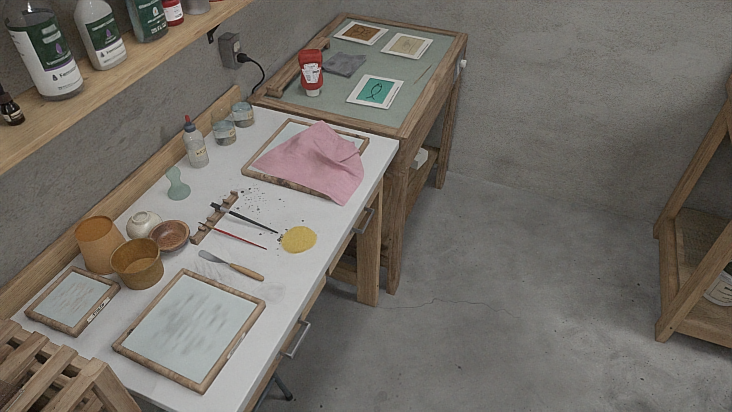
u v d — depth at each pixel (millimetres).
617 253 2431
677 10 1922
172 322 1102
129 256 1222
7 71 1003
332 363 2004
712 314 1972
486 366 1995
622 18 2017
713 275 1756
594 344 2067
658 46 2032
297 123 1666
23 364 833
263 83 1952
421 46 2113
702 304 2008
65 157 1191
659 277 2323
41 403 1256
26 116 977
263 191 1443
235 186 1459
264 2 1806
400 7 2356
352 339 2084
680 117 2181
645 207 2539
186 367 1024
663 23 1970
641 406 1873
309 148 1487
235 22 1677
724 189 2313
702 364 1998
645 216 2573
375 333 2106
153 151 1473
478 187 2784
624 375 1965
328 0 2287
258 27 1814
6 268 1120
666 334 2028
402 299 2233
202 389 985
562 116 2396
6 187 1069
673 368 1986
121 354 1056
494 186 2791
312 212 1380
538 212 2640
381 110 1767
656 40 2020
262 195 1431
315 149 1479
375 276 2046
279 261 1252
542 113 2426
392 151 1583
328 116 1726
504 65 2344
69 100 1020
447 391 1919
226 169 1515
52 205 1192
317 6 2202
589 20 2071
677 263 2181
